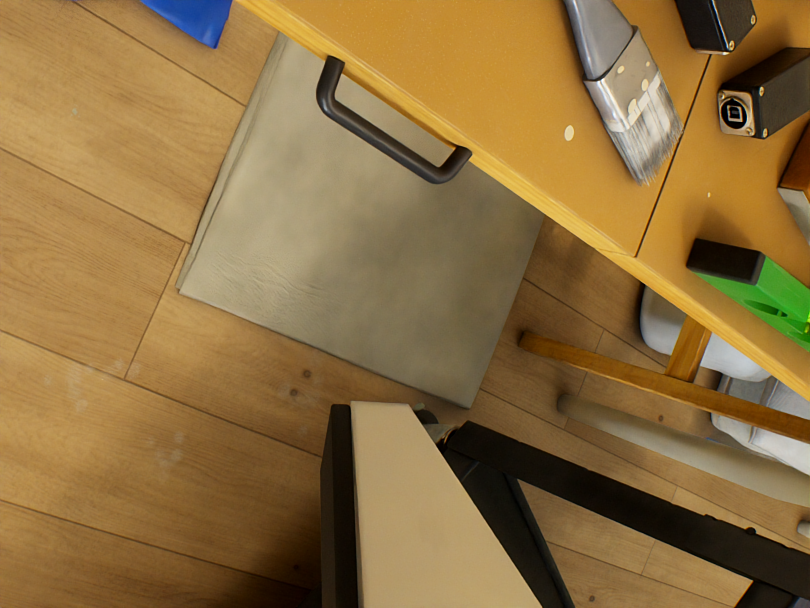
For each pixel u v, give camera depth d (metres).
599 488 1.354
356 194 1.576
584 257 1.884
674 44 0.717
